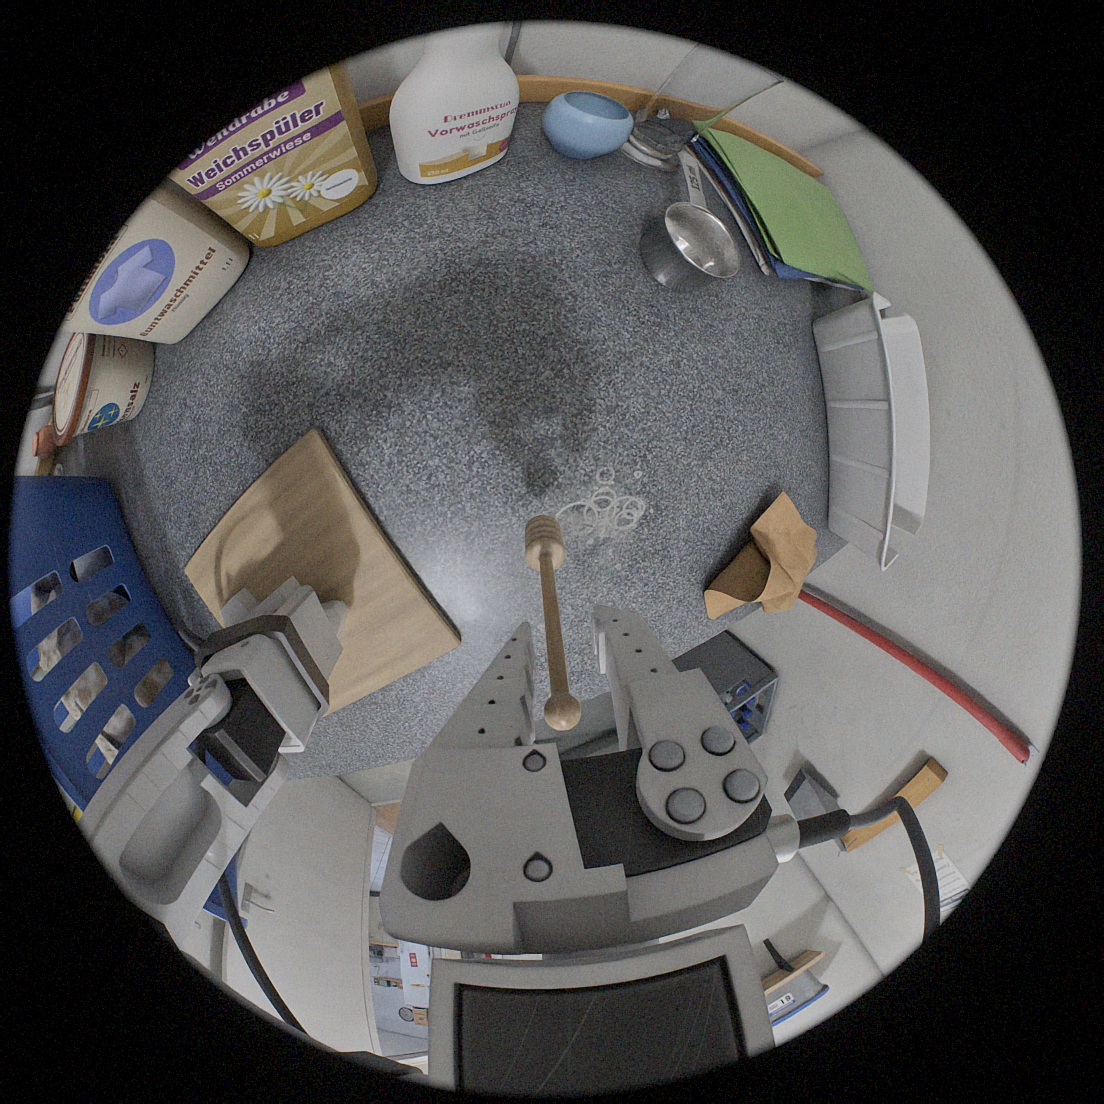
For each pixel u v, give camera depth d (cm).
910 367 16.6
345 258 11.9
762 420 22.5
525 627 11.1
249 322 11.4
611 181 12.5
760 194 10.4
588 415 19.6
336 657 15.7
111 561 10.7
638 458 21.4
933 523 23.4
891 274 11.9
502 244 14.0
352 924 68.7
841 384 19.8
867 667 42.4
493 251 14.2
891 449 16.5
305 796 107.3
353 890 89.5
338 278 12.4
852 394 19.0
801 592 57.1
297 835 85.2
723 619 29.4
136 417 9.3
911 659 28.9
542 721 152.8
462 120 5.1
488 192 11.9
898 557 32.0
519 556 22.0
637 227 14.7
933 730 22.4
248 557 16.3
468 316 15.7
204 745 5.9
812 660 60.7
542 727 154.6
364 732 24.7
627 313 17.4
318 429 15.5
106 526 8.7
